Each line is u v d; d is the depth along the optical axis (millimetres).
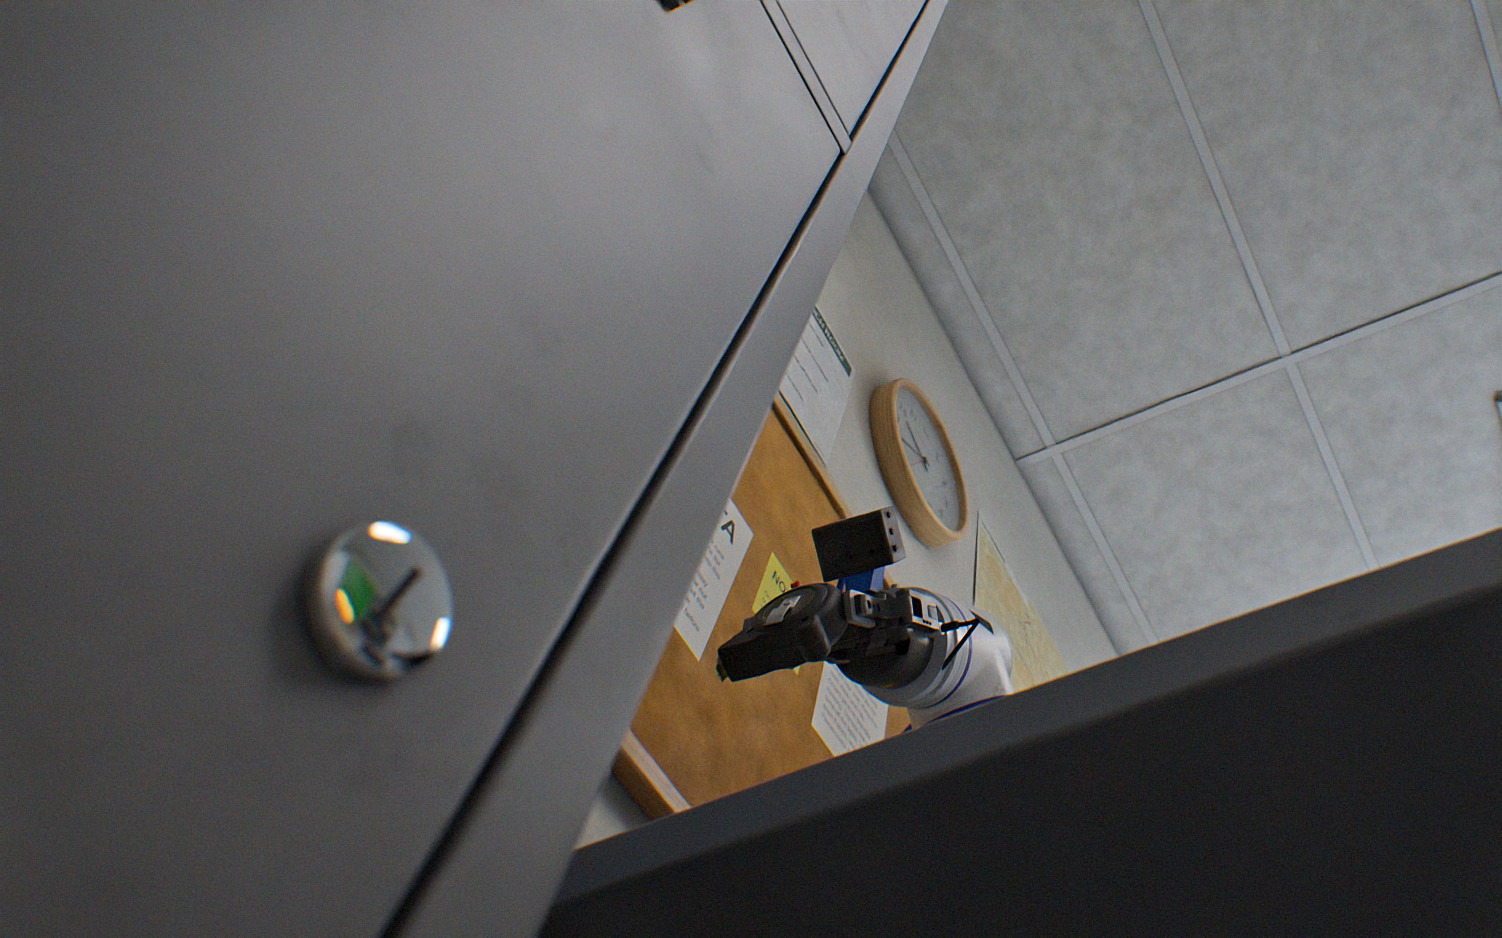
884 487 1705
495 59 234
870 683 863
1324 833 342
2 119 134
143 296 138
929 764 340
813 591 774
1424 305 2432
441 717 153
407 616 149
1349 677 316
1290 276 2412
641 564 211
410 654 147
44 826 112
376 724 143
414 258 185
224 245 151
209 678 127
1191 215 2356
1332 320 2454
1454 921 356
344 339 163
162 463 131
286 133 170
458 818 153
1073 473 2634
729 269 305
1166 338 2479
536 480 192
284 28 179
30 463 121
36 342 126
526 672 171
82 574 121
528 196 225
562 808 167
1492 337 2466
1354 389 2526
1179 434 2584
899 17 741
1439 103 2249
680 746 948
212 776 124
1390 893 352
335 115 181
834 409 1628
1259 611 334
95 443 126
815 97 461
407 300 179
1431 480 2624
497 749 164
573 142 251
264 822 127
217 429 139
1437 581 314
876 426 1747
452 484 172
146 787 119
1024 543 2392
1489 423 2557
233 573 134
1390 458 2601
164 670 124
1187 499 2659
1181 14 2182
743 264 316
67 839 113
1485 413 2546
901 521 1717
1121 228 2370
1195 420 2567
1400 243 2376
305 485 147
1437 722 323
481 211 208
